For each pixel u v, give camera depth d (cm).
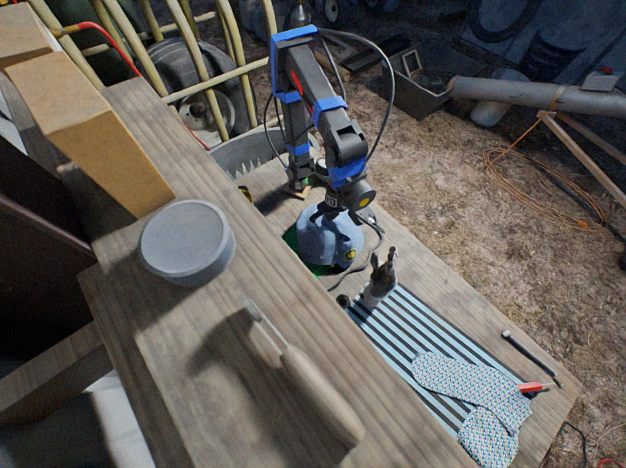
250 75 265.0
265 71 269.2
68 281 41.4
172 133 42.0
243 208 35.1
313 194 87.0
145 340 26.7
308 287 29.9
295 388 25.0
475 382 60.2
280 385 25.0
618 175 209.2
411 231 178.1
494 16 282.7
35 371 29.4
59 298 42.6
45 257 36.0
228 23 122.1
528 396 59.4
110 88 47.4
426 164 209.7
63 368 29.6
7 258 32.8
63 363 29.8
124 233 32.8
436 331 66.0
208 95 137.8
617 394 133.1
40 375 29.2
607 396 132.5
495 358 63.2
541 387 59.2
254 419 23.7
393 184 198.4
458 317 68.2
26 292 37.9
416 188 197.0
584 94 157.2
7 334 37.2
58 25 93.7
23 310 39.7
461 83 207.0
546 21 255.0
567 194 198.0
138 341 26.6
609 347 144.2
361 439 21.5
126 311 28.1
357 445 21.4
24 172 29.2
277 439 23.0
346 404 22.9
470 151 218.4
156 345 26.5
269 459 22.3
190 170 38.2
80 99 24.0
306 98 49.5
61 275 39.8
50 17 92.2
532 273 165.0
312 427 23.5
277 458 22.4
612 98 149.0
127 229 33.1
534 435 56.2
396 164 208.8
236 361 26.0
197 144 40.9
